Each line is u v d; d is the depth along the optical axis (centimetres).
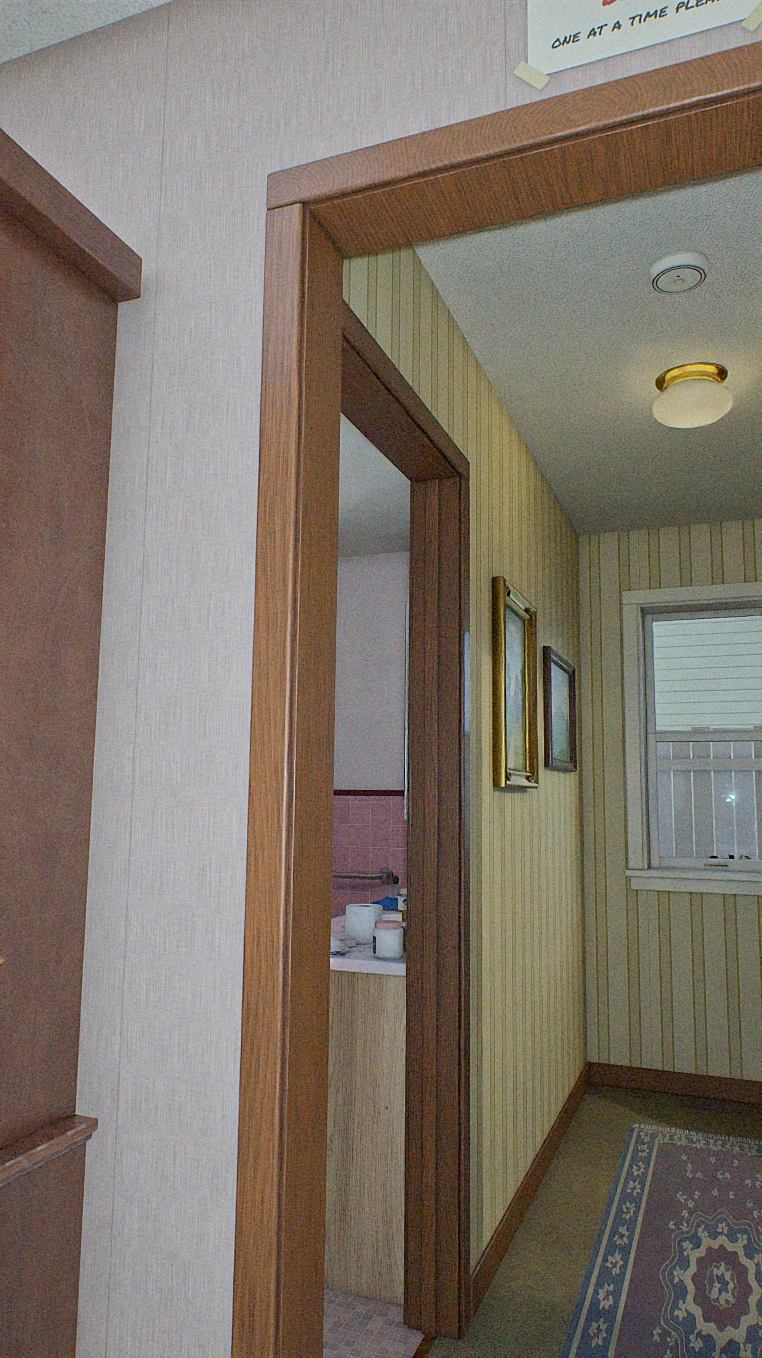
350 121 123.6
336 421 130.7
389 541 430.6
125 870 121.8
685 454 317.7
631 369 255.3
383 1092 223.4
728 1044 367.8
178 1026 115.9
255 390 123.8
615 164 114.8
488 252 201.3
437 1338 202.3
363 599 452.9
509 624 273.3
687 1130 331.2
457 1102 208.4
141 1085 116.8
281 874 111.7
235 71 132.1
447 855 216.5
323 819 121.7
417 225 127.6
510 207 123.4
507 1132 251.3
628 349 244.0
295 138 126.6
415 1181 209.6
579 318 228.5
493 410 266.3
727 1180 286.8
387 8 123.7
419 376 200.6
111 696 126.2
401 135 120.3
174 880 118.8
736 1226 255.9
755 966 367.8
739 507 374.5
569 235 194.9
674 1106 357.2
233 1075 112.2
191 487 125.7
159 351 130.8
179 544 125.2
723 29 106.0
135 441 130.3
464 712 220.3
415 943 216.7
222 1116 112.1
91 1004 121.1
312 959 117.0
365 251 133.8
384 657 444.8
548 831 323.1
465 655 222.9
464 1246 204.6
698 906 378.4
